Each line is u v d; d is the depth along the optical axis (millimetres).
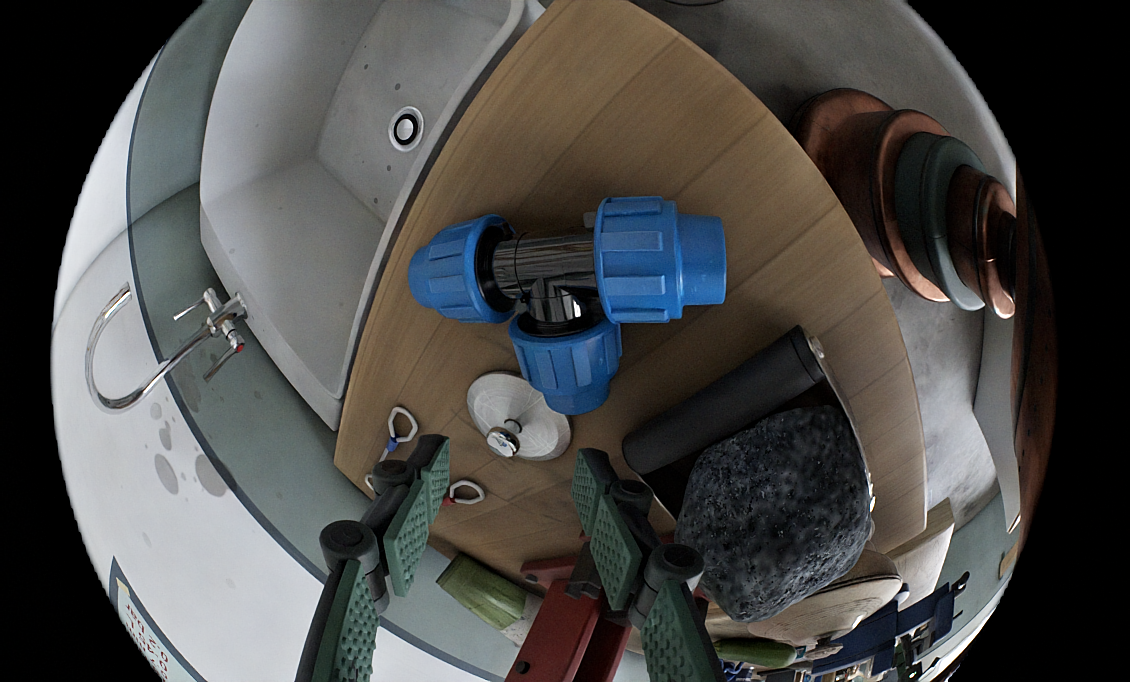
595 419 188
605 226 95
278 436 415
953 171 129
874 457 130
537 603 388
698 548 114
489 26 320
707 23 504
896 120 207
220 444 332
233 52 130
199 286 384
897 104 335
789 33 407
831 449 100
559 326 121
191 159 333
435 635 399
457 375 209
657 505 212
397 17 319
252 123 315
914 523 134
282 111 360
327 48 310
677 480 182
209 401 343
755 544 93
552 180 125
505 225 119
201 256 400
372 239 554
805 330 106
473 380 206
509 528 310
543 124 112
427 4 299
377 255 232
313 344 409
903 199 267
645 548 87
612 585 87
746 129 87
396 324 205
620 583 82
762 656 310
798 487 97
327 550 60
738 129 88
